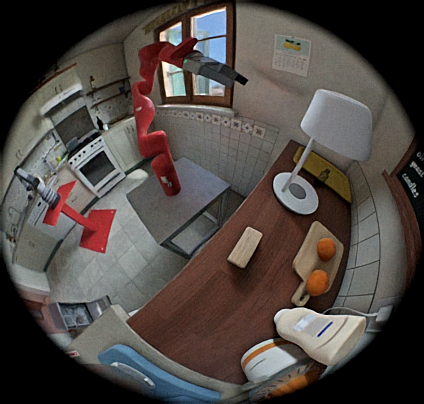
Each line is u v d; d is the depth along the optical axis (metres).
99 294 0.699
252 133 0.805
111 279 0.847
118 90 0.926
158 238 0.471
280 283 0.217
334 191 0.381
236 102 0.674
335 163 0.508
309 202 0.327
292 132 0.601
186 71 0.591
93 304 0.512
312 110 0.140
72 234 1.070
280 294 0.200
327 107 0.101
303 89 0.331
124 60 0.514
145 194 0.604
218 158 1.267
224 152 1.146
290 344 0.082
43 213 0.545
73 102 0.465
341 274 0.191
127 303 0.725
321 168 0.465
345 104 0.066
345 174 0.461
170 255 1.070
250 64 0.364
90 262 0.904
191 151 1.469
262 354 0.078
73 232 1.092
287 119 0.557
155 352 0.098
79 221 0.868
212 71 0.147
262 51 0.239
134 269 0.956
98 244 1.046
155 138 0.338
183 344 0.128
